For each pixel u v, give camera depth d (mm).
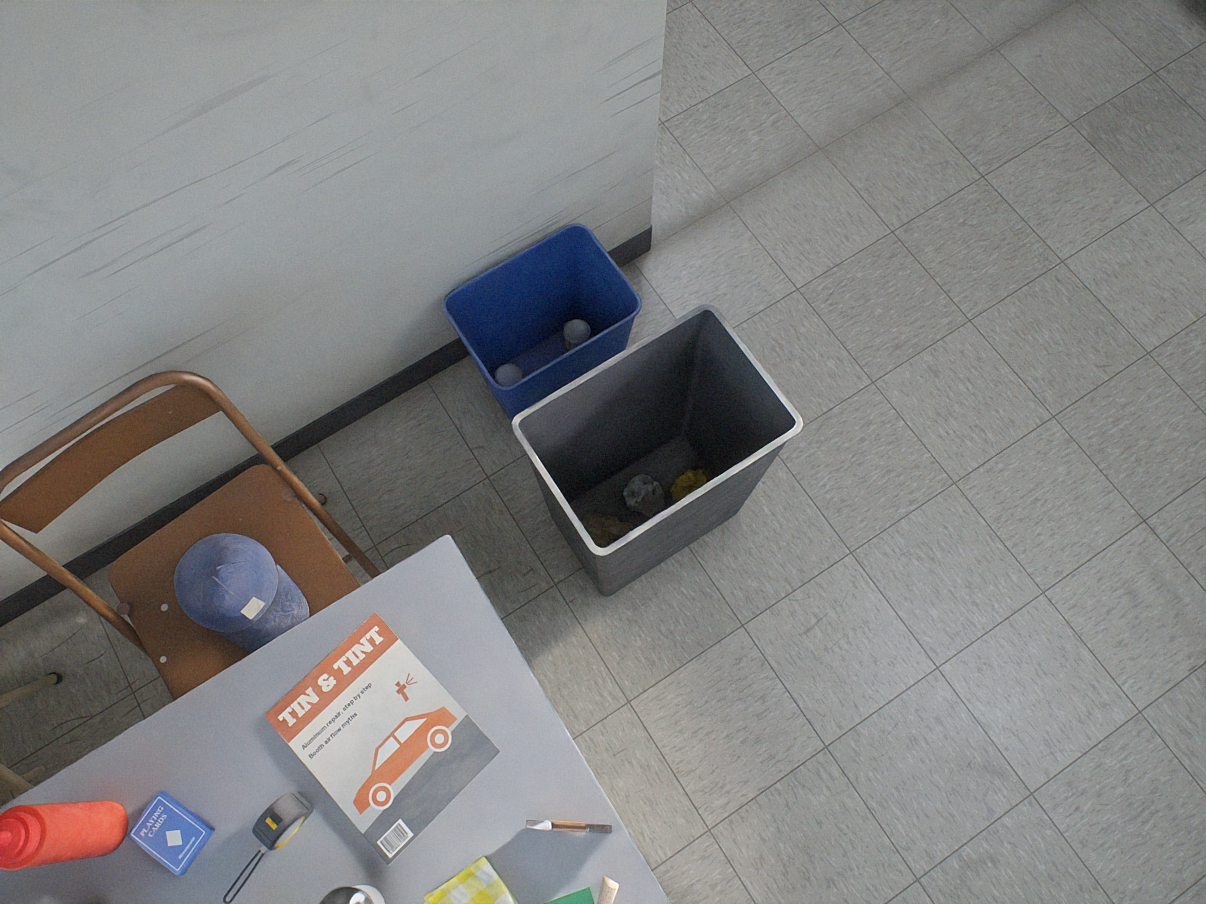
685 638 2047
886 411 2213
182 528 1687
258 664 1320
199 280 1532
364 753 1272
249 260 1560
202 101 1246
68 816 1126
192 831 1231
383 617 1338
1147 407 2200
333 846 1238
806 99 2519
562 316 2249
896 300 2310
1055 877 1871
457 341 2196
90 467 1500
